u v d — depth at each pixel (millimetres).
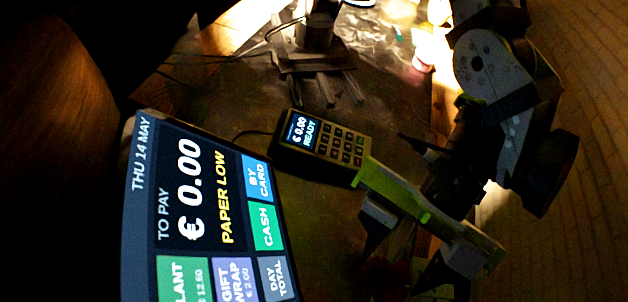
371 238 240
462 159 199
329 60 551
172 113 444
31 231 116
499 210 1176
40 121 120
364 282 255
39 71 122
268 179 247
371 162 238
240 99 490
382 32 733
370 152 430
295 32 555
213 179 185
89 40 1305
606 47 672
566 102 884
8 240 99
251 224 196
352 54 635
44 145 124
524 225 941
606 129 624
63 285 160
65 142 144
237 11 676
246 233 187
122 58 1720
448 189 204
